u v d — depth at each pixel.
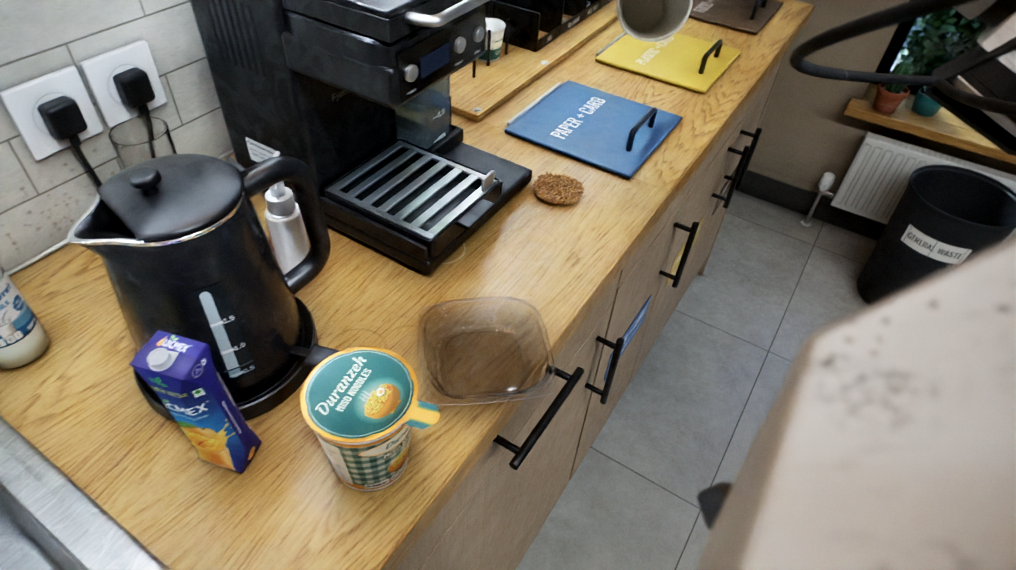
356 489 0.565
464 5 0.595
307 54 0.650
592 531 1.464
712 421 1.695
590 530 1.465
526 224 0.853
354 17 0.586
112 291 0.735
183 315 0.530
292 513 0.550
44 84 0.690
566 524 1.474
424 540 0.670
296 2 0.618
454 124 1.037
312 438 0.604
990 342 0.076
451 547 0.779
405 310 0.730
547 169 0.951
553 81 1.161
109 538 0.525
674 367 1.825
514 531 1.103
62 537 0.525
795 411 0.089
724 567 0.089
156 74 0.794
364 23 0.584
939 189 1.937
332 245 0.808
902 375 0.081
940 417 0.072
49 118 0.688
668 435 1.659
